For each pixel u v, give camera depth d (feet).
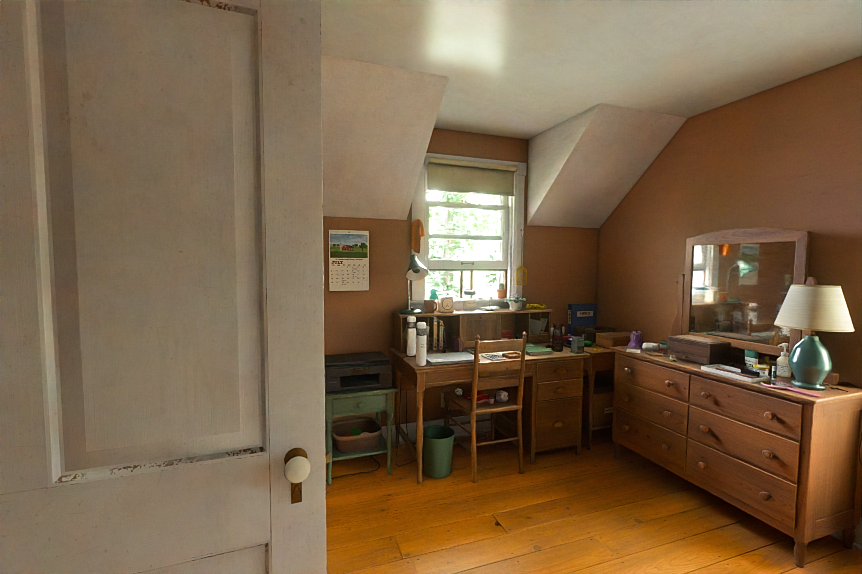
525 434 9.495
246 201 2.690
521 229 10.970
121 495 2.511
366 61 6.803
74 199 2.345
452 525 7.103
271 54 2.663
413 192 9.348
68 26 2.287
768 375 7.126
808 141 7.184
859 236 6.566
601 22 5.663
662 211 9.979
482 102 8.496
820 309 6.064
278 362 2.800
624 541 6.718
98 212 2.390
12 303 2.265
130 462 2.550
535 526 7.097
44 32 2.269
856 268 6.607
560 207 10.871
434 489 8.224
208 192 2.592
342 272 9.538
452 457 9.591
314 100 2.779
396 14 5.513
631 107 8.710
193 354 2.618
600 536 6.837
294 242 2.789
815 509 6.099
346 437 8.460
